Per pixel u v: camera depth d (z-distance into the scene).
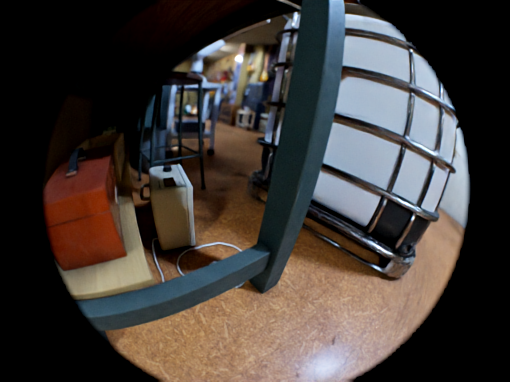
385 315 0.341
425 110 0.318
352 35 0.399
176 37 0.520
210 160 1.495
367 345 0.252
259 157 1.834
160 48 0.629
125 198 0.410
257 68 3.870
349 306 0.407
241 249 0.614
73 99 0.312
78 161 0.245
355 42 0.407
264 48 3.585
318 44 0.196
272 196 0.348
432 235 0.827
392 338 0.237
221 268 0.309
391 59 0.337
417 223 0.426
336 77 0.235
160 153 1.070
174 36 0.503
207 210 0.805
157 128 1.141
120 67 0.738
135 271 0.226
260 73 3.950
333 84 0.237
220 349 0.269
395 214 0.491
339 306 0.411
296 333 0.332
